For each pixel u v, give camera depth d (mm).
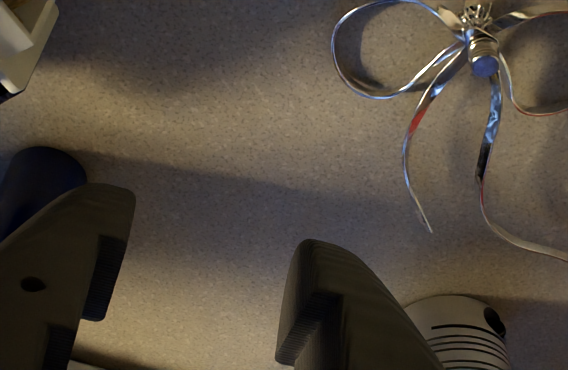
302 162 180
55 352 55
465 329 203
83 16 155
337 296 65
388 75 162
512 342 226
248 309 219
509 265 203
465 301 210
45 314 53
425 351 63
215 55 160
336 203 189
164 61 162
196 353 235
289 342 70
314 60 160
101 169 184
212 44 159
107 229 62
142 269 209
